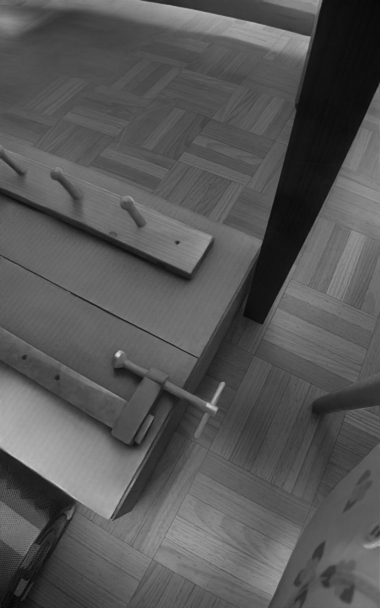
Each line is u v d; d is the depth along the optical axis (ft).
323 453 1.641
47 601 1.364
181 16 3.430
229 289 1.529
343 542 0.352
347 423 1.703
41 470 1.212
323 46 0.682
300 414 1.720
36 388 1.340
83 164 2.451
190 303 1.497
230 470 1.611
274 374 1.807
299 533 1.493
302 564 0.396
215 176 2.398
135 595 1.386
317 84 0.758
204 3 2.292
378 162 2.479
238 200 2.306
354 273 2.068
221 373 1.808
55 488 1.484
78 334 1.438
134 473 1.211
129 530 1.500
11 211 1.712
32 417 1.291
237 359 1.841
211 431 1.686
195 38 3.215
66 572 1.419
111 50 3.125
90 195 1.680
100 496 1.178
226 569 1.433
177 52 3.096
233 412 1.725
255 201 2.303
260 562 1.444
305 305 1.977
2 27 3.440
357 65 0.681
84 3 3.626
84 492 1.183
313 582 0.349
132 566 1.436
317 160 0.929
